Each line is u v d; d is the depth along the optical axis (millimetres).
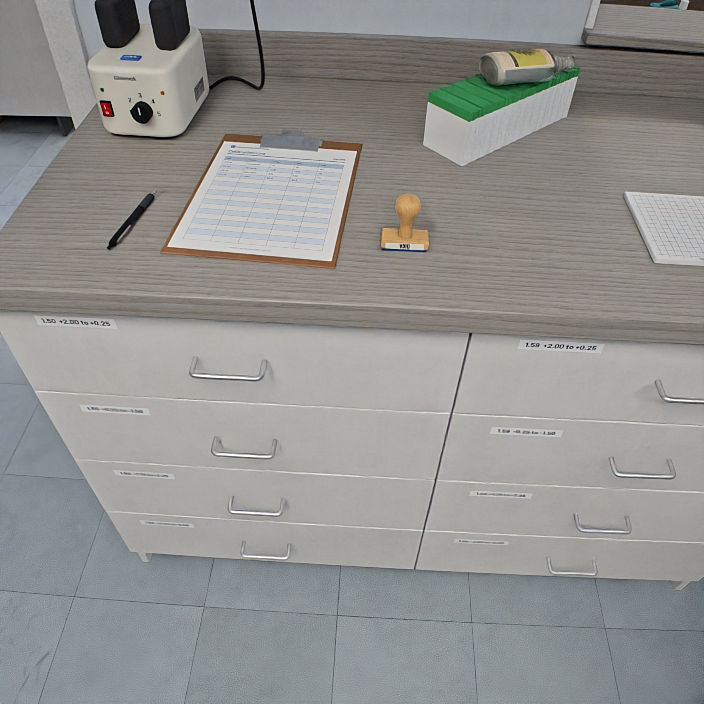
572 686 1254
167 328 791
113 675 1250
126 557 1428
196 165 919
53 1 1059
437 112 916
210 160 925
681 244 796
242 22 1090
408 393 865
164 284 731
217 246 778
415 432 935
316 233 801
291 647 1299
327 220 821
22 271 744
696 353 775
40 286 725
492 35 1085
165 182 885
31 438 1650
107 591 1371
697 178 929
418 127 1015
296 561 1320
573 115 1062
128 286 728
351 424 928
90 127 998
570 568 1281
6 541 1445
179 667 1265
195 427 956
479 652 1299
